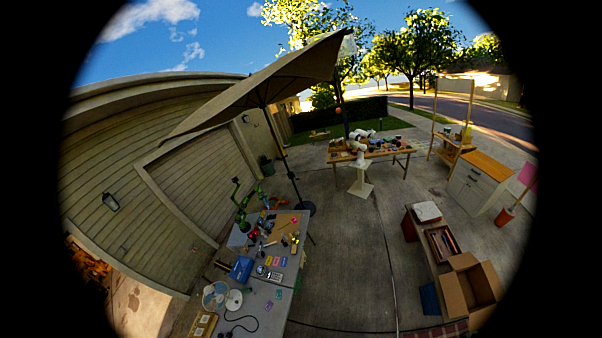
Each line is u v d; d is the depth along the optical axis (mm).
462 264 439
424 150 2659
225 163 3019
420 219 1041
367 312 831
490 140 1636
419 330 445
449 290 383
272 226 1456
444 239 776
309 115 7206
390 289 932
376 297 927
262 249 1213
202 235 1914
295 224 1390
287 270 960
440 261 638
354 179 2760
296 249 1101
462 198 1153
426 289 659
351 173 2975
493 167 684
